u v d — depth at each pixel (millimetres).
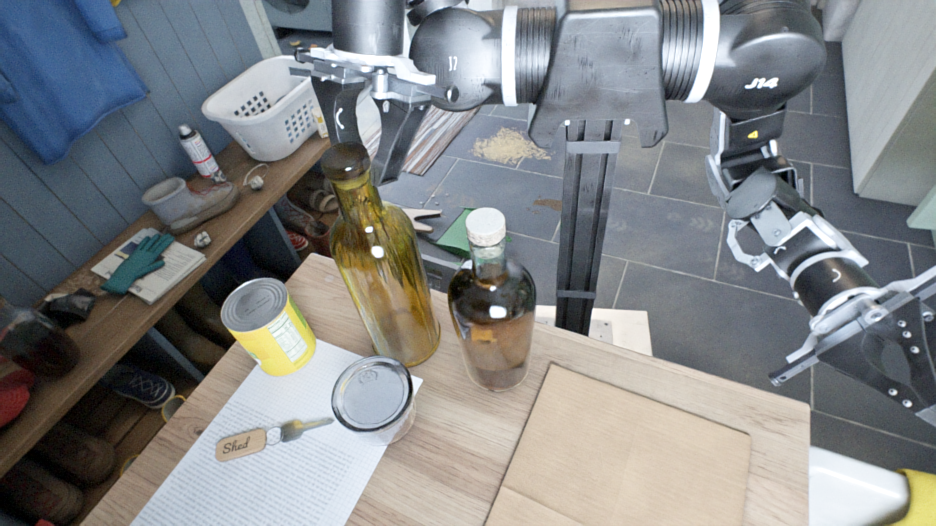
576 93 500
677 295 1697
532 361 573
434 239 2013
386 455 518
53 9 1190
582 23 448
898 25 1922
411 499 485
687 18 460
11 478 1265
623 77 480
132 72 1432
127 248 1472
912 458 1272
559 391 540
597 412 519
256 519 489
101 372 1213
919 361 354
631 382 542
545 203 2090
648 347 1052
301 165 1688
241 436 544
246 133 1604
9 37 1119
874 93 1981
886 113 1806
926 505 461
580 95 501
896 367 1438
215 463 533
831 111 2295
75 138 1301
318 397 573
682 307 1662
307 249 1900
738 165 620
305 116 1733
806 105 2348
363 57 363
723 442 484
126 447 1422
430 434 528
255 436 542
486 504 474
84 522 507
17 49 1137
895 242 1743
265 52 1911
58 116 1253
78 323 1307
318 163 2193
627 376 547
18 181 1276
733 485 457
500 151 2378
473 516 469
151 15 1474
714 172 656
